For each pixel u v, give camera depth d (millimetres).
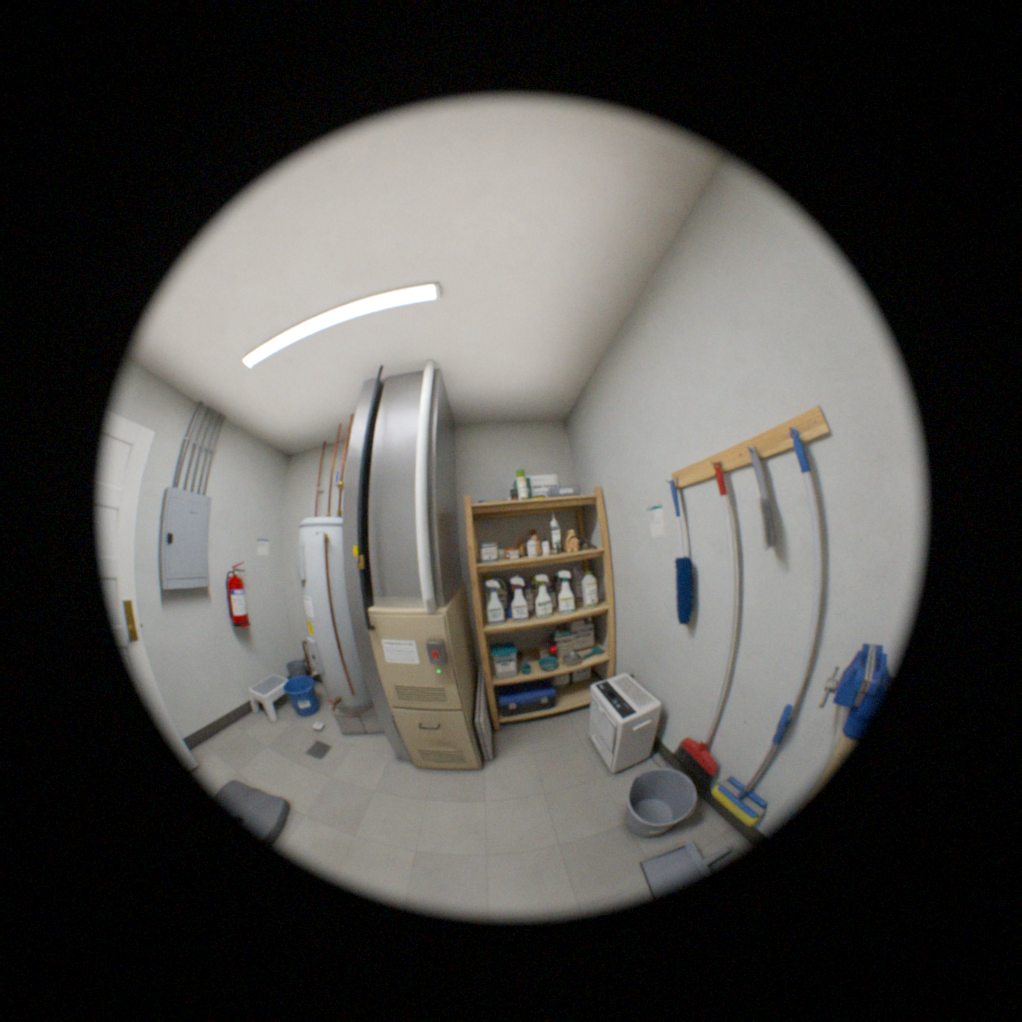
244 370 470
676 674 617
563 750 734
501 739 876
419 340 834
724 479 487
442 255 427
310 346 608
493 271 533
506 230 357
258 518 1082
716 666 432
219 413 564
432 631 769
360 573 739
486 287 607
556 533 1322
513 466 1713
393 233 283
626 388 925
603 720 672
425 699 694
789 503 267
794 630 199
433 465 960
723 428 457
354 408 1217
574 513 1699
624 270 484
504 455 1722
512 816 323
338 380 914
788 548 267
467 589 1508
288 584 1287
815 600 148
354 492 883
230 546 752
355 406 1200
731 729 251
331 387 944
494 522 1618
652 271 451
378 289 492
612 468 1193
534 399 1502
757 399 311
